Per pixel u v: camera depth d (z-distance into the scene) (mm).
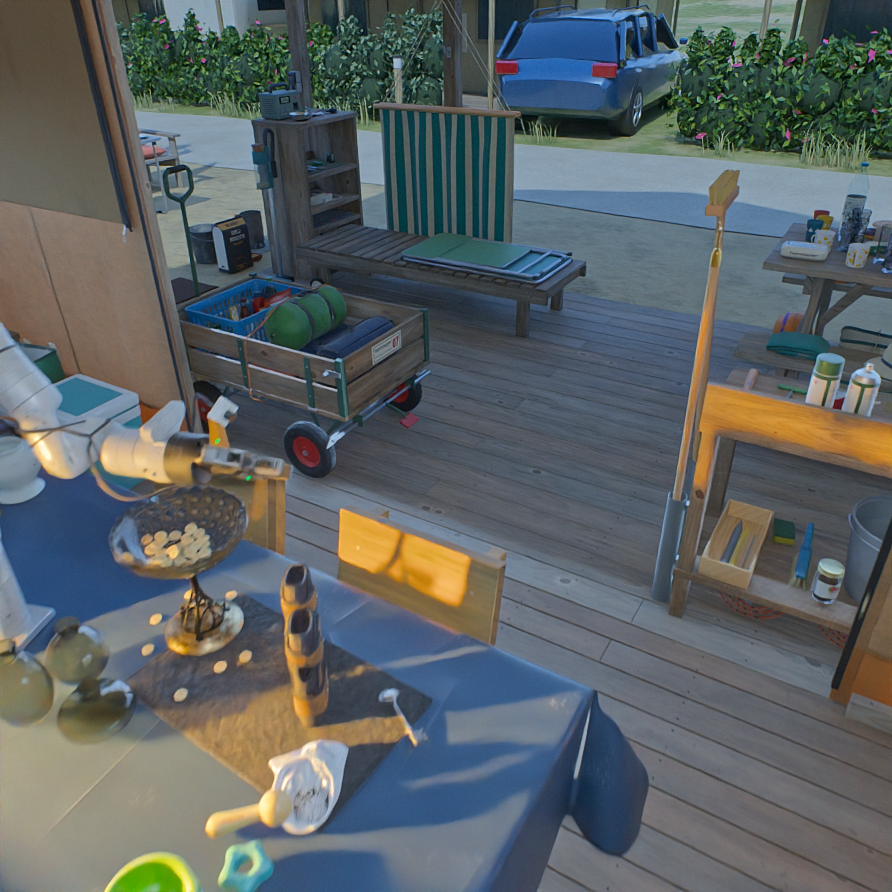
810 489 3122
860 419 1902
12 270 3472
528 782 1143
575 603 2579
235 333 3342
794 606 2261
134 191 2756
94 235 3049
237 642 1397
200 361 3349
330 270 5533
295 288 3664
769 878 1775
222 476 1098
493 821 1092
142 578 1559
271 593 1514
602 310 4861
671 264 5630
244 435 3577
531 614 2530
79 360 3543
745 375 2382
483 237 5064
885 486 3132
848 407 1951
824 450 1986
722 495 2622
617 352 4306
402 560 1536
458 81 4819
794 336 3229
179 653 1376
